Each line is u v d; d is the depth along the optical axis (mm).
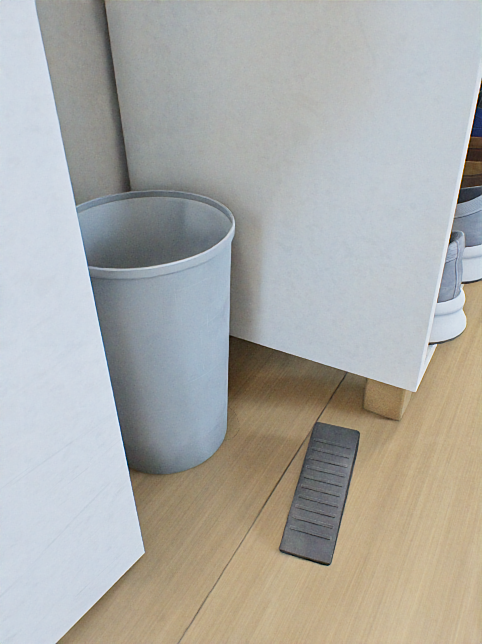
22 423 298
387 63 382
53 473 329
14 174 248
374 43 380
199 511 480
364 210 444
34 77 241
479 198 586
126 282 387
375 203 437
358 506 481
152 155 519
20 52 232
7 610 335
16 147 244
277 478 508
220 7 419
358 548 448
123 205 494
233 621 403
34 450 311
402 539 454
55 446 323
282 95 429
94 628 401
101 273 381
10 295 266
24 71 236
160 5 441
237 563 440
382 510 477
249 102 446
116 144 543
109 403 349
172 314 410
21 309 274
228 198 502
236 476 511
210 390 480
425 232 429
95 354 325
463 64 360
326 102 416
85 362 320
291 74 418
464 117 376
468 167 776
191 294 409
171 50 456
